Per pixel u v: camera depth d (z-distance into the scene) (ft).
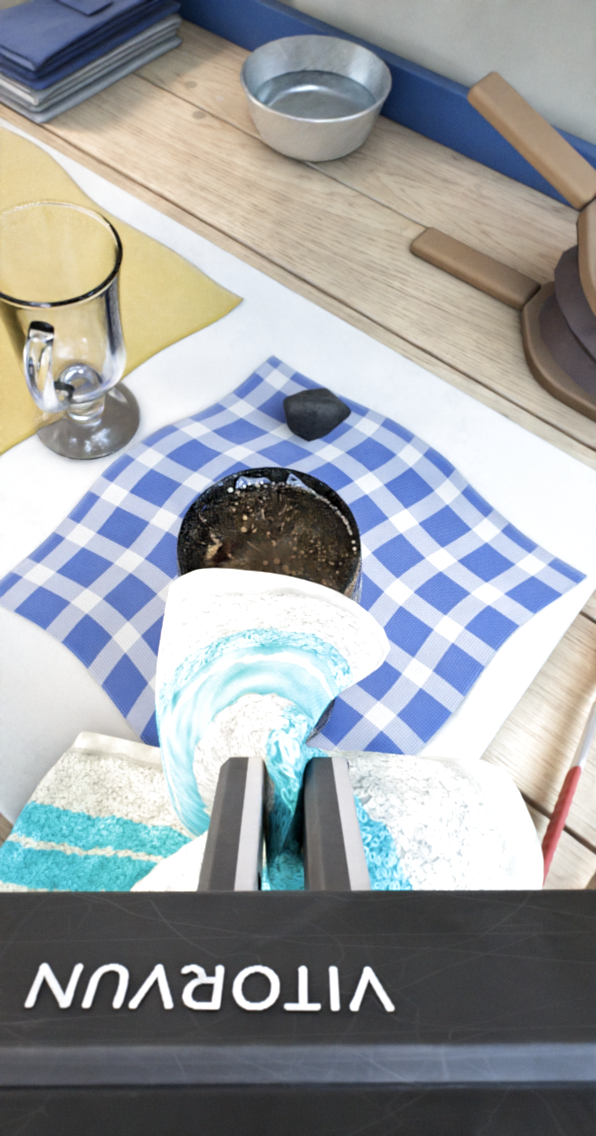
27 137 2.190
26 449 1.642
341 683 0.647
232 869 0.381
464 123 2.206
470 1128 0.224
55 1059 0.238
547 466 1.666
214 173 2.199
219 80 2.440
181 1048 0.240
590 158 2.042
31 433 1.660
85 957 0.274
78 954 0.276
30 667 1.398
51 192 2.067
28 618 1.439
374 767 0.601
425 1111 0.229
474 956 0.276
